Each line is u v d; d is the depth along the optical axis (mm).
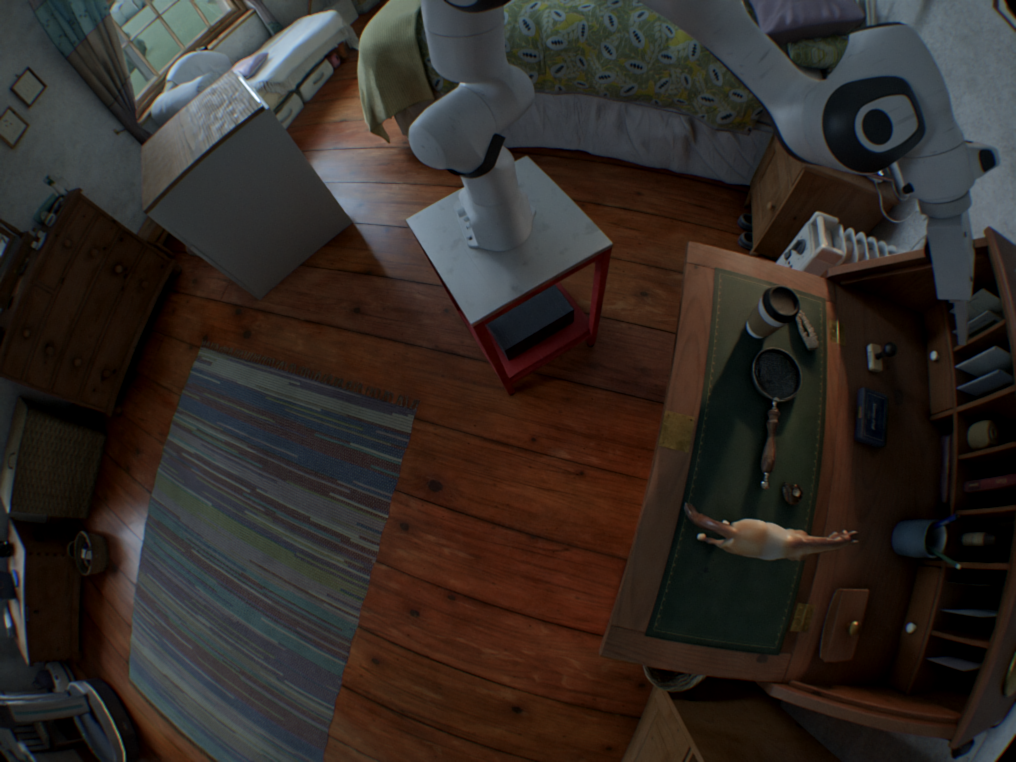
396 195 1853
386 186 1888
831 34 780
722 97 1150
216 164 1152
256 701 1178
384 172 1928
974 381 395
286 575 1345
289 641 1256
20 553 1053
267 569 1362
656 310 1458
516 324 1251
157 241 1992
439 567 1289
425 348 1556
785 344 602
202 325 1828
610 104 1434
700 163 1559
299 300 1744
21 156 937
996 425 391
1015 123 252
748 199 1478
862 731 449
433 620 1232
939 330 501
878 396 526
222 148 1122
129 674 1256
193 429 1627
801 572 485
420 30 1272
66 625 1242
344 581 1311
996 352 351
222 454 1555
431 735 1086
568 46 1176
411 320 1606
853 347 577
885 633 409
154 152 1222
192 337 1817
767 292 532
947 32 359
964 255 215
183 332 1845
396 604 1266
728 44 282
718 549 525
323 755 1082
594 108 1468
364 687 1174
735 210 1546
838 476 519
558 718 1058
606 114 1486
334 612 1277
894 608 420
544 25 1147
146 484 1589
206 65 1782
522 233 868
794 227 1121
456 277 884
